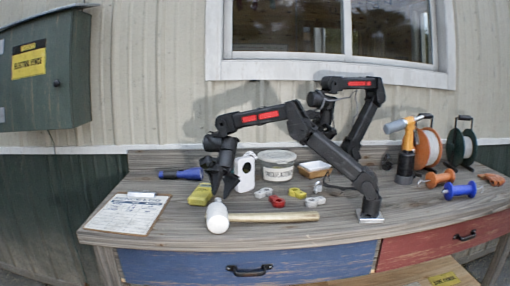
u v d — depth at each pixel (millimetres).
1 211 1399
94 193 1427
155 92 1346
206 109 1376
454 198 997
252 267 878
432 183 1095
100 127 1357
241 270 878
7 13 1138
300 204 1037
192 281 876
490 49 1426
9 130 1076
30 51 1011
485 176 1139
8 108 1053
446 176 1113
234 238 817
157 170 1367
